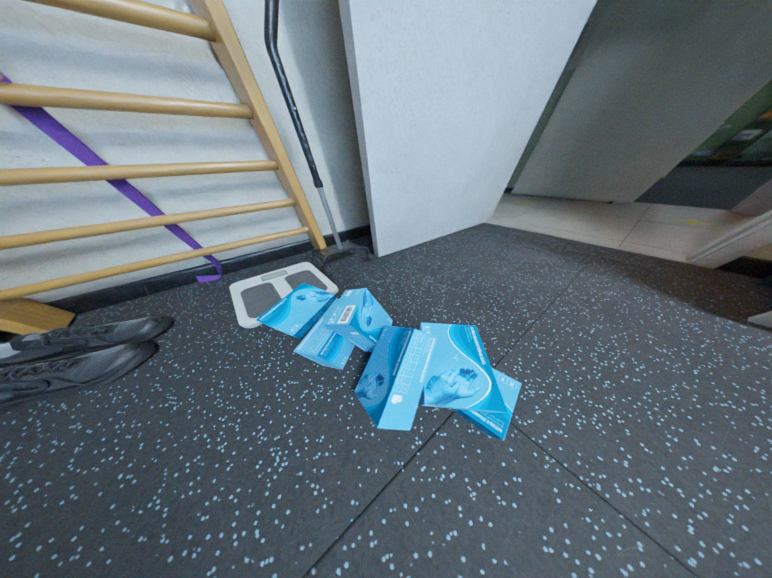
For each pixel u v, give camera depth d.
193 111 0.412
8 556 0.214
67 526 0.231
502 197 1.850
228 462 0.276
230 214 0.575
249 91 0.413
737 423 0.295
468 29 0.426
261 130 0.486
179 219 0.513
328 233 0.916
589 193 1.543
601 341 0.428
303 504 0.240
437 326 0.362
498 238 0.965
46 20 0.311
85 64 0.350
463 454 0.275
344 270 0.739
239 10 0.404
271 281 0.640
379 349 0.344
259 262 0.795
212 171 0.491
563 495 0.239
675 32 0.973
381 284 0.649
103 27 0.339
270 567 0.203
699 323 0.463
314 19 0.470
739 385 0.341
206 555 0.211
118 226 0.457
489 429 0.261
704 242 0.847
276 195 0.677
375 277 0.689
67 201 0.435
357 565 0.203
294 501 0.242
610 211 1.314
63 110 0.366
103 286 0.566
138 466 0.275
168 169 0.444
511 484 0.249
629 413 0.310
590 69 1.211
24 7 0.297
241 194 0.616
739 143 3.491
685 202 1.455
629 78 1.135
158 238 0.568
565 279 0.639
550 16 0.513
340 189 0.804
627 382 0.352
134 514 0.237
